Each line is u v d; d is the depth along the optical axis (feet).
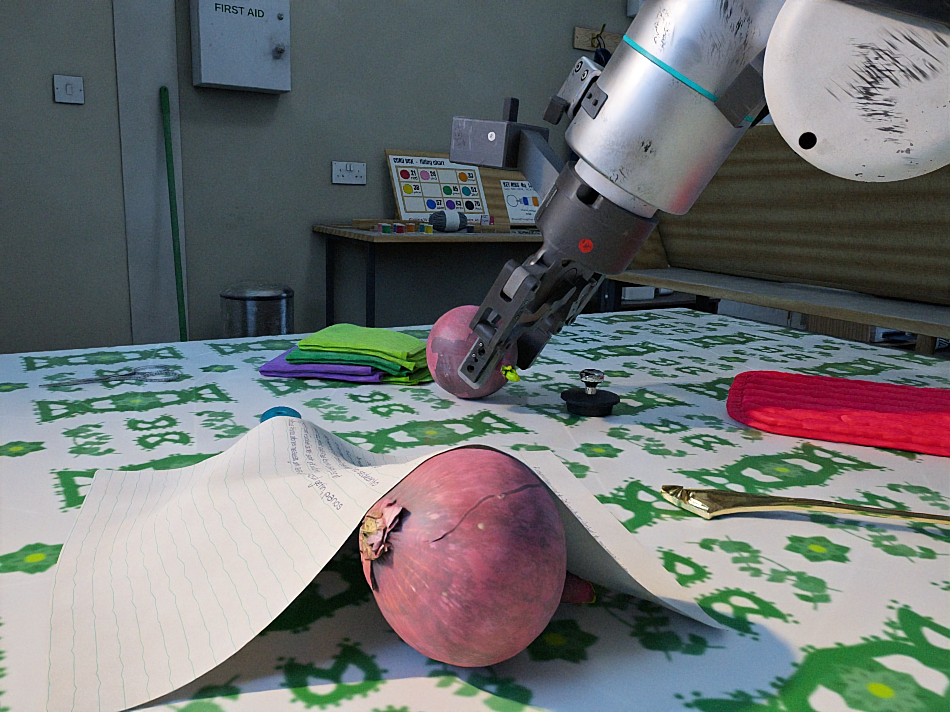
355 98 10.318
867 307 4.408
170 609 0.934
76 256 8.976
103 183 8.969
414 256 11.248
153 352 2.403
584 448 1.666
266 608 0.862
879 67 1.030
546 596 0.822
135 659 0.870
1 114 8.328
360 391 2.049
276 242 10.157
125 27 8.749
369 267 9.212
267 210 10.012
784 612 1.038
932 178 4.131
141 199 9.194
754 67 1.369
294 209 10.193
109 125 8.881
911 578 1.146
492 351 1.805
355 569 1.108
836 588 1.108
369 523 0.834
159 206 9.312
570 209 1.687
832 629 1.001
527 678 0.877
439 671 0.883
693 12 1.454
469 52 11.047
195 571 0.963
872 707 0.850
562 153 12.237
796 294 4.879
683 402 2.066
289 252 10.274
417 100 10.782
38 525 1.206
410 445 1.642
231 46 8.985
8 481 1.370
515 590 0.795
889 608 1.059
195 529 1.009
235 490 1.029
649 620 1.006
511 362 1.979
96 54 8.673
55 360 2.253
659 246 6.157
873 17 1.019
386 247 10.989
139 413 1.787
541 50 11.658
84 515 1.241
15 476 1.394
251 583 0.905
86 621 0.943
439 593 0.790
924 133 1.029
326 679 0.861
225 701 0.818
